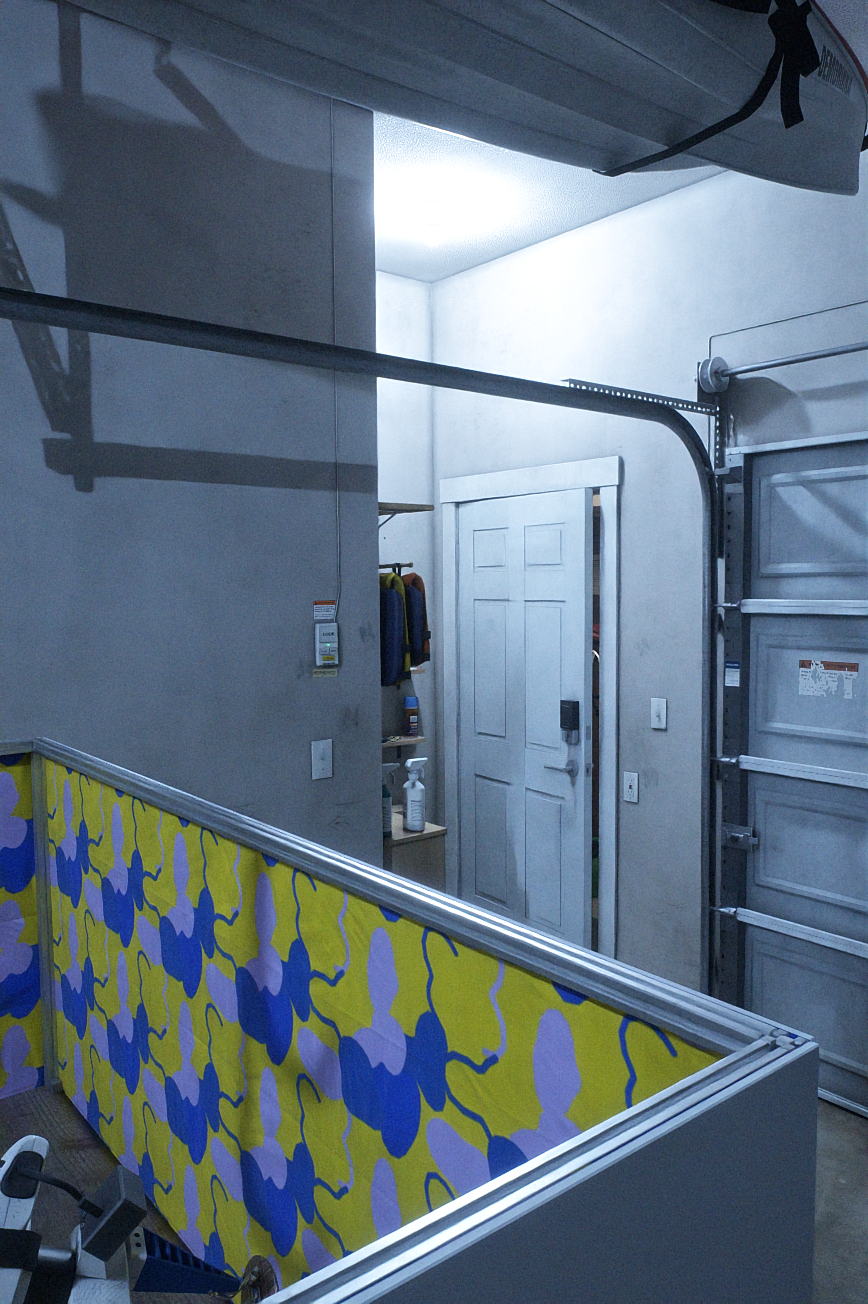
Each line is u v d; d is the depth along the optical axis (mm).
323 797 2867
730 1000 3387
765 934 3321
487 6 1617
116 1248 662
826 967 3143
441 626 4589
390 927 866
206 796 2624
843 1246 2449
